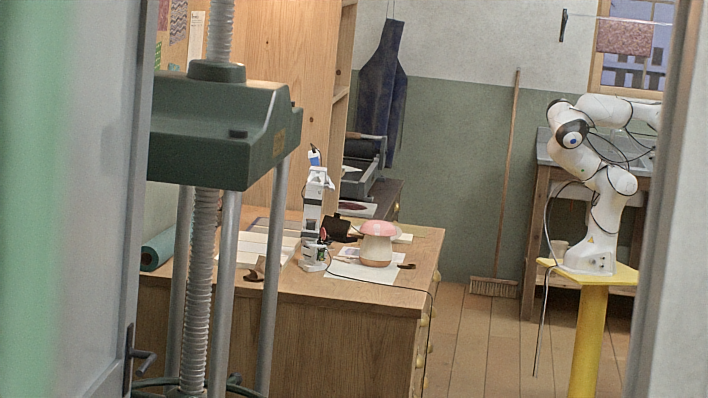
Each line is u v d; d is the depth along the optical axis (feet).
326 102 17.433
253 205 17.749
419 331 14.336
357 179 21.191
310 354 13.553
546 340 24.163
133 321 9.789
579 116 16.304
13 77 1.156
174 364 13.174
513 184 27.275
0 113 1.162
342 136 19.270
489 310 25.819
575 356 17.415
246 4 17.345
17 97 1.159
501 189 27.316
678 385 5.674
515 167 27.217
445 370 21.826
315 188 14.464
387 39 26.768
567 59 26.773
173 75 11.537
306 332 13.521
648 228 6.051
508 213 27.377
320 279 14.068
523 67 26.889
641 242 26.907
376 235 14.686
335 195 19.414
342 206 19.977
